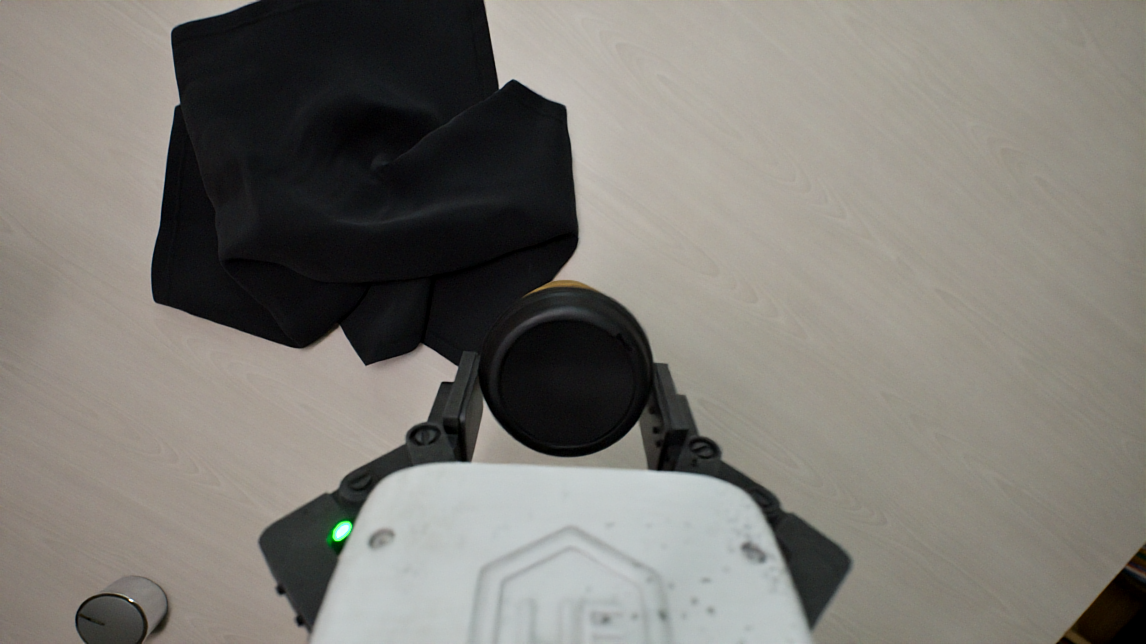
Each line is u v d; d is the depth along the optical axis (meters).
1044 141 0.336
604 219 0.331
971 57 0.325
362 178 0.309
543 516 0.107
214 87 0.293
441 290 0.331
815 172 0.332
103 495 0.344
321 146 0.301
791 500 0.368
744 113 0.324
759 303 0.344
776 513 0.138
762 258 0.339
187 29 0.295
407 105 0.302
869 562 0.379
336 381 0.339
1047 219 0.344
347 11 0.303
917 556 0.380
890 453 0.366
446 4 0.305
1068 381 0.364
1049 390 0.364
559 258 0.324
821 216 0.337
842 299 0.346
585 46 0.314
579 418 0.170
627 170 0.326
